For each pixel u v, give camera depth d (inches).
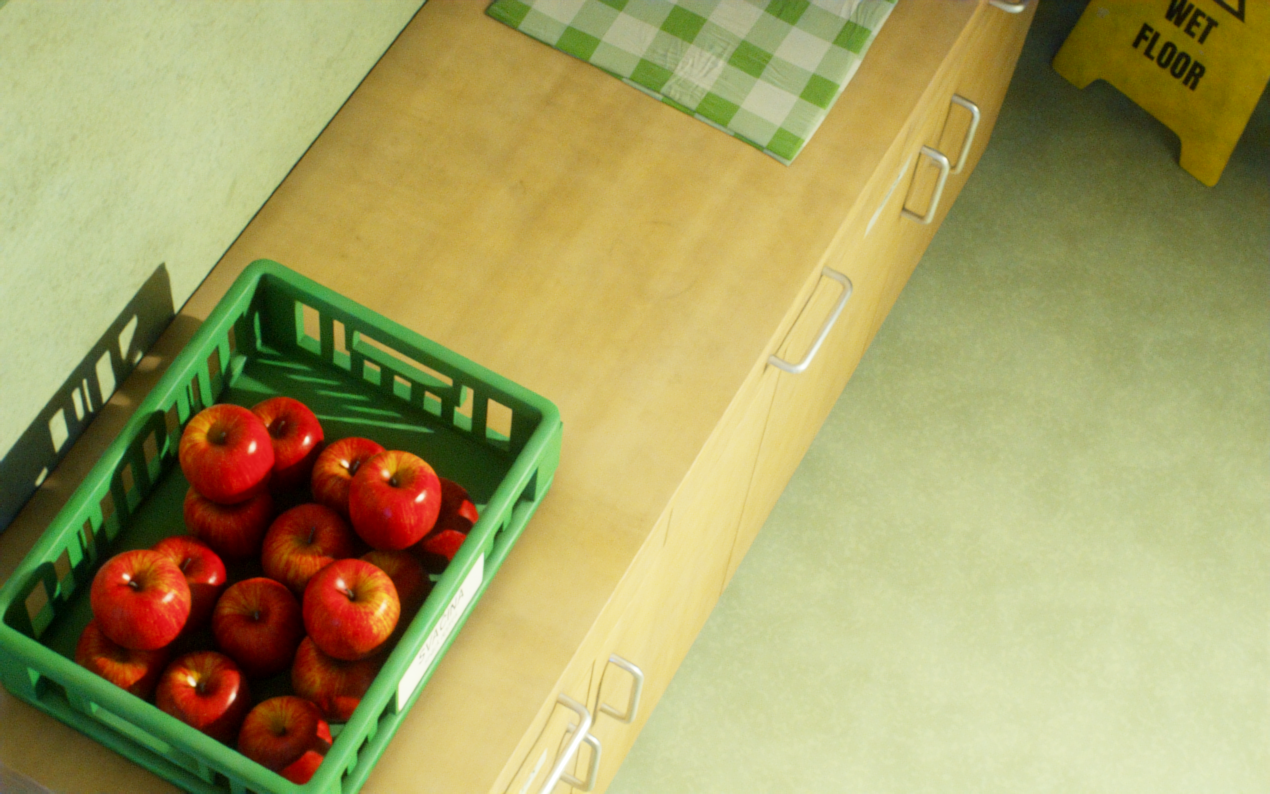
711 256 85.01
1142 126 133.15
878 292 112.62
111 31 67.54
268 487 76.99
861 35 90.71
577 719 88.03
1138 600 117.62
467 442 79.61
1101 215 129.69
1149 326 126.17
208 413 73.67
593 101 88.15
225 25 74.47
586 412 81.23
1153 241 129.09
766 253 85.28
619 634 87.62
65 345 74.80
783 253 85.35
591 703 89.42
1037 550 118.59
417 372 78.45
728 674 113.65
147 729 69.50
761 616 115.39
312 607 70.59
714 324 83.52
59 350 74.56
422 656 73.12
